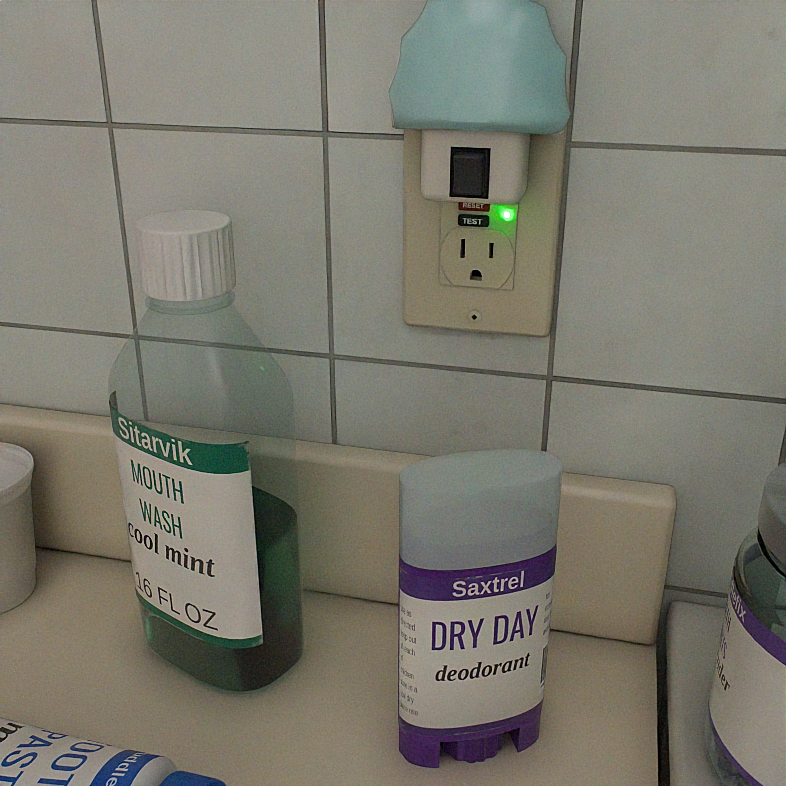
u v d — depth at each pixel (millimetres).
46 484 509
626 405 425
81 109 434
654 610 443
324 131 409
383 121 400
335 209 422
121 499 499
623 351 415
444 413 451
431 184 372
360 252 428
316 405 467
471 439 453
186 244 351
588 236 398
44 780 348
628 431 430
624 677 434
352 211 420
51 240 467
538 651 373
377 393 456
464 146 363
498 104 348
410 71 356
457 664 361
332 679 432
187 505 383
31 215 464
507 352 429
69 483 504
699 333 403
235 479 372
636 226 391
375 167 409
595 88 373
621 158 382
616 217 392
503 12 340
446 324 426
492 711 376
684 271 394
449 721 373
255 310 454
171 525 394
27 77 434
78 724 406
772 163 368
